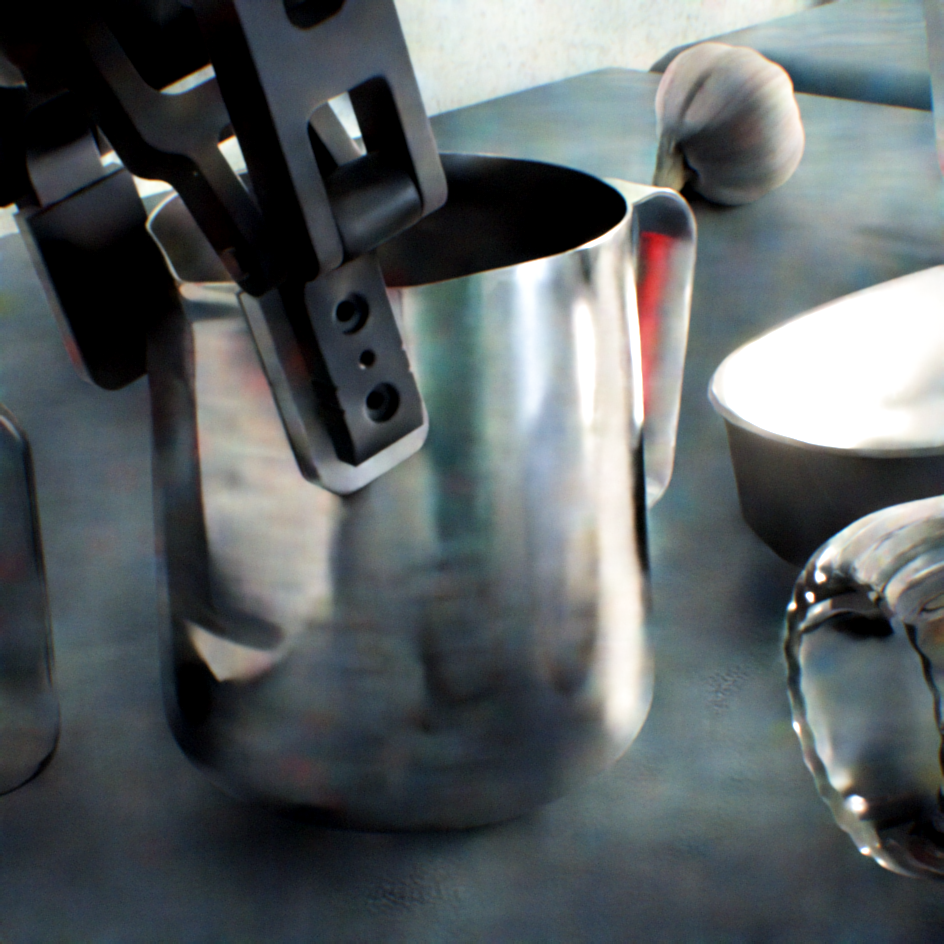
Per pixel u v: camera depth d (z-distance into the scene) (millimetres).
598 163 862
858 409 572
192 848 409
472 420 377
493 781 399
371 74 317
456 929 382
